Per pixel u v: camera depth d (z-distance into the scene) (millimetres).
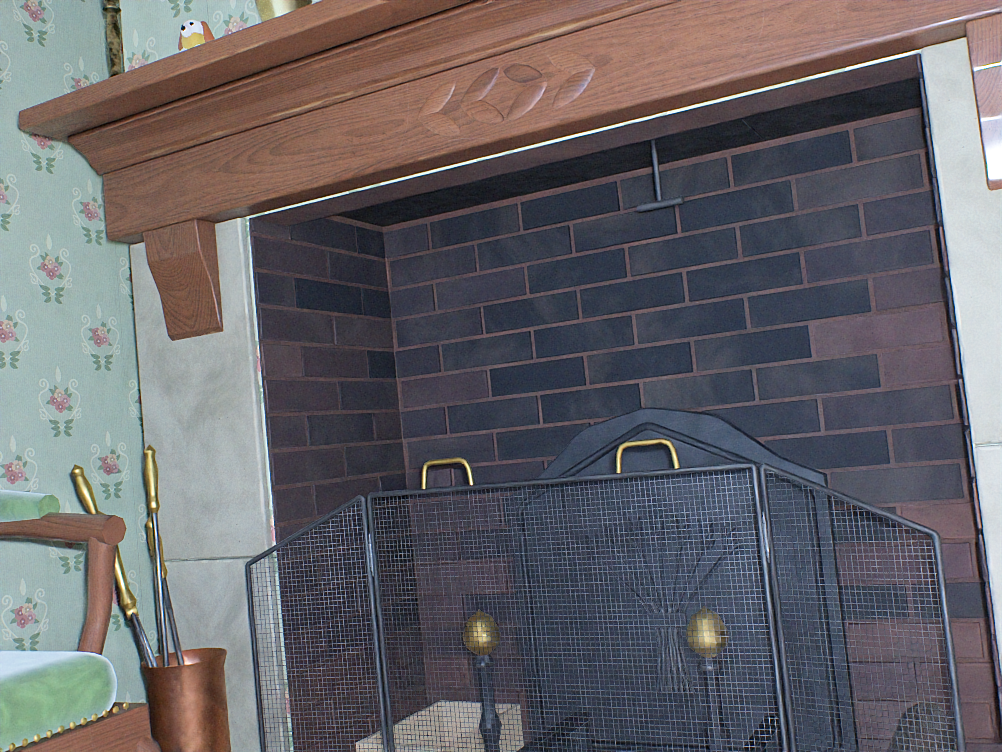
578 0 1476
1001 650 1286
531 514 2096
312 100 1719
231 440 1889
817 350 1860
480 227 2192
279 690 1832
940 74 1329
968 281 1310
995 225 1296
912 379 1783
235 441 1884
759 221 1919
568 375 2090
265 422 1883
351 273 2177
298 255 2020
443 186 1814
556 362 2103
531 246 2133
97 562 1481
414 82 1646
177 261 1897
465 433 2211
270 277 1935
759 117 1754
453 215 2232
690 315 1972
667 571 1959
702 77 1423
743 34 1397
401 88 1658
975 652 1730
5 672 1290
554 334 2107
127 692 2434
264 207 1842
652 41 1458
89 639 1491
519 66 1555
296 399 1961
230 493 1888
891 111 1795
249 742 1859
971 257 1309
